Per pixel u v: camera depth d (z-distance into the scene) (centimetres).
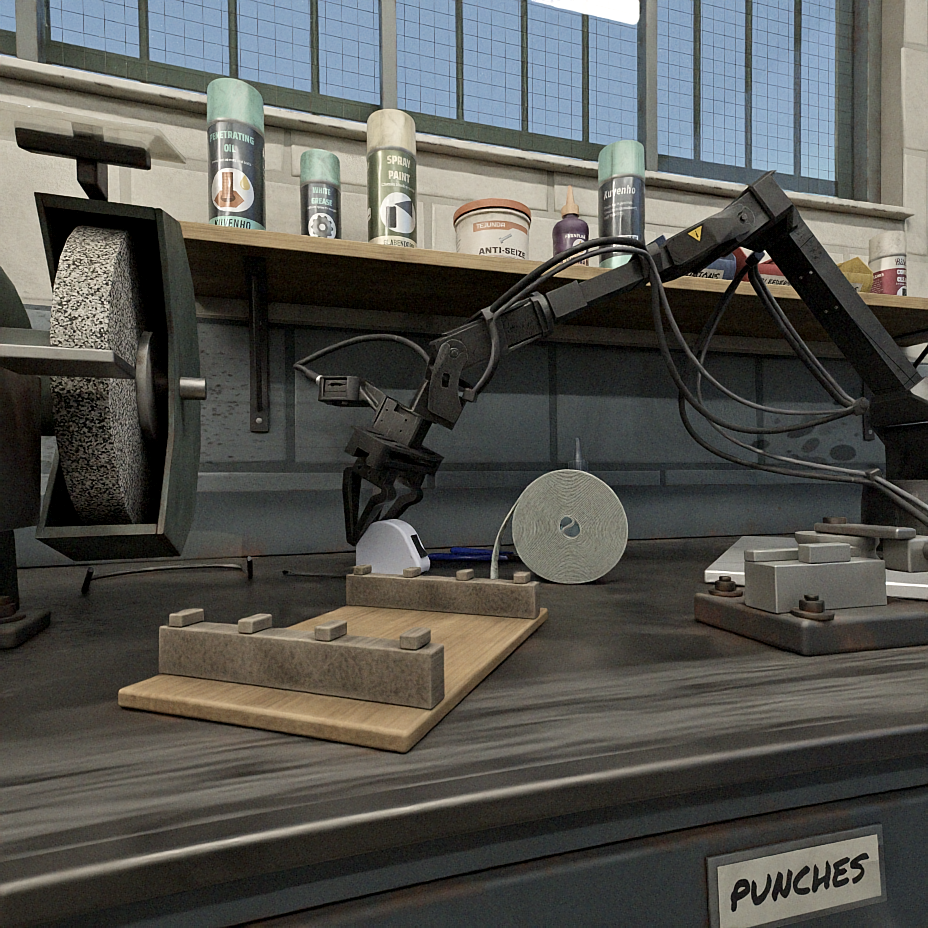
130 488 36.7
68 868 15.6
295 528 81.3
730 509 102.4
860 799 27.4
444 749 21.7
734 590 39.9
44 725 24.7
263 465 82.9
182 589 55.9
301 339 84.8
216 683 26.6
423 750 21.6
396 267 70.3
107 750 22.2
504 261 72.4
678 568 65.6
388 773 20.0
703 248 57.4
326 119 84.6
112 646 36.5
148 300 42.2
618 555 55.0
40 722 25.1
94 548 37.3
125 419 35.5
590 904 22.9
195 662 27.3
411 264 69.4
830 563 35.5
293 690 25.4
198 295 80.4
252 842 16.7
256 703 24.1
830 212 113.7
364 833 17.5
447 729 23.4
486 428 92.6
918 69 120.7
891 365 60.9
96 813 18.1
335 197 76.7
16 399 31.3
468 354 57.7
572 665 31.3
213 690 25.7
